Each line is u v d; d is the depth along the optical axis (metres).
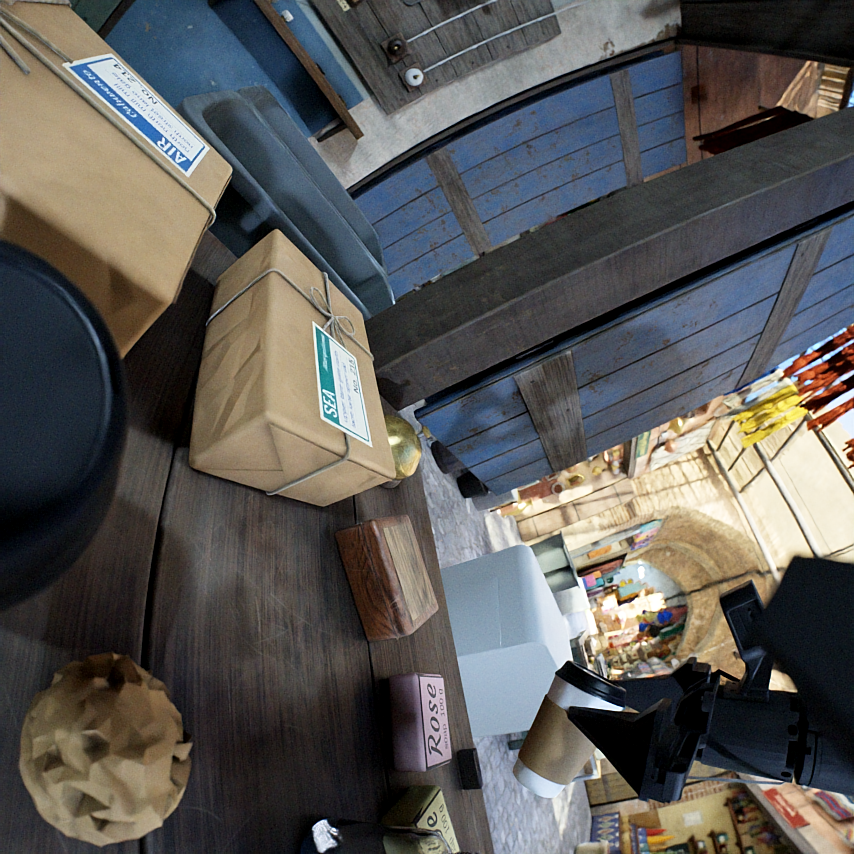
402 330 0.462
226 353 0.190
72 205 0.069
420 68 0.848
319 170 0.754
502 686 0.813
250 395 0.161
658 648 10.373
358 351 0.277
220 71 0.758
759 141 0.297
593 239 0.371
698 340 0.491
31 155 0.056
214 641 0.140
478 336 0.426
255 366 0.168
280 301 0.196
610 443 0.764
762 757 0.104
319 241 0.652
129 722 0.064
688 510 5.410
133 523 0.131
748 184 0.283
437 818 0.159
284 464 0.189
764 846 1.936
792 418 2.277
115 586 0.111
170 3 0.544
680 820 2.724
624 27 0.725
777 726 0.107
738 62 1.074
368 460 0.217
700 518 5.400
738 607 0.155
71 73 0.070
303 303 0.222
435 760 0.192
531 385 0.513
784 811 1.625
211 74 0.758
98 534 0.114
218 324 0.212
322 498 0.249
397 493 0.401
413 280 1.609
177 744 0.072
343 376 0.227
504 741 2.162
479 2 0.683
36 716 0.053
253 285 0.207
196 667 0.125
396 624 0.230
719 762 0.122
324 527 0.259
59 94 0.065
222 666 0.137
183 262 0.110
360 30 0.733
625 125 1.045
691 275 0.470
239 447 0.166
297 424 0.166
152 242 0.098
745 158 0.299
